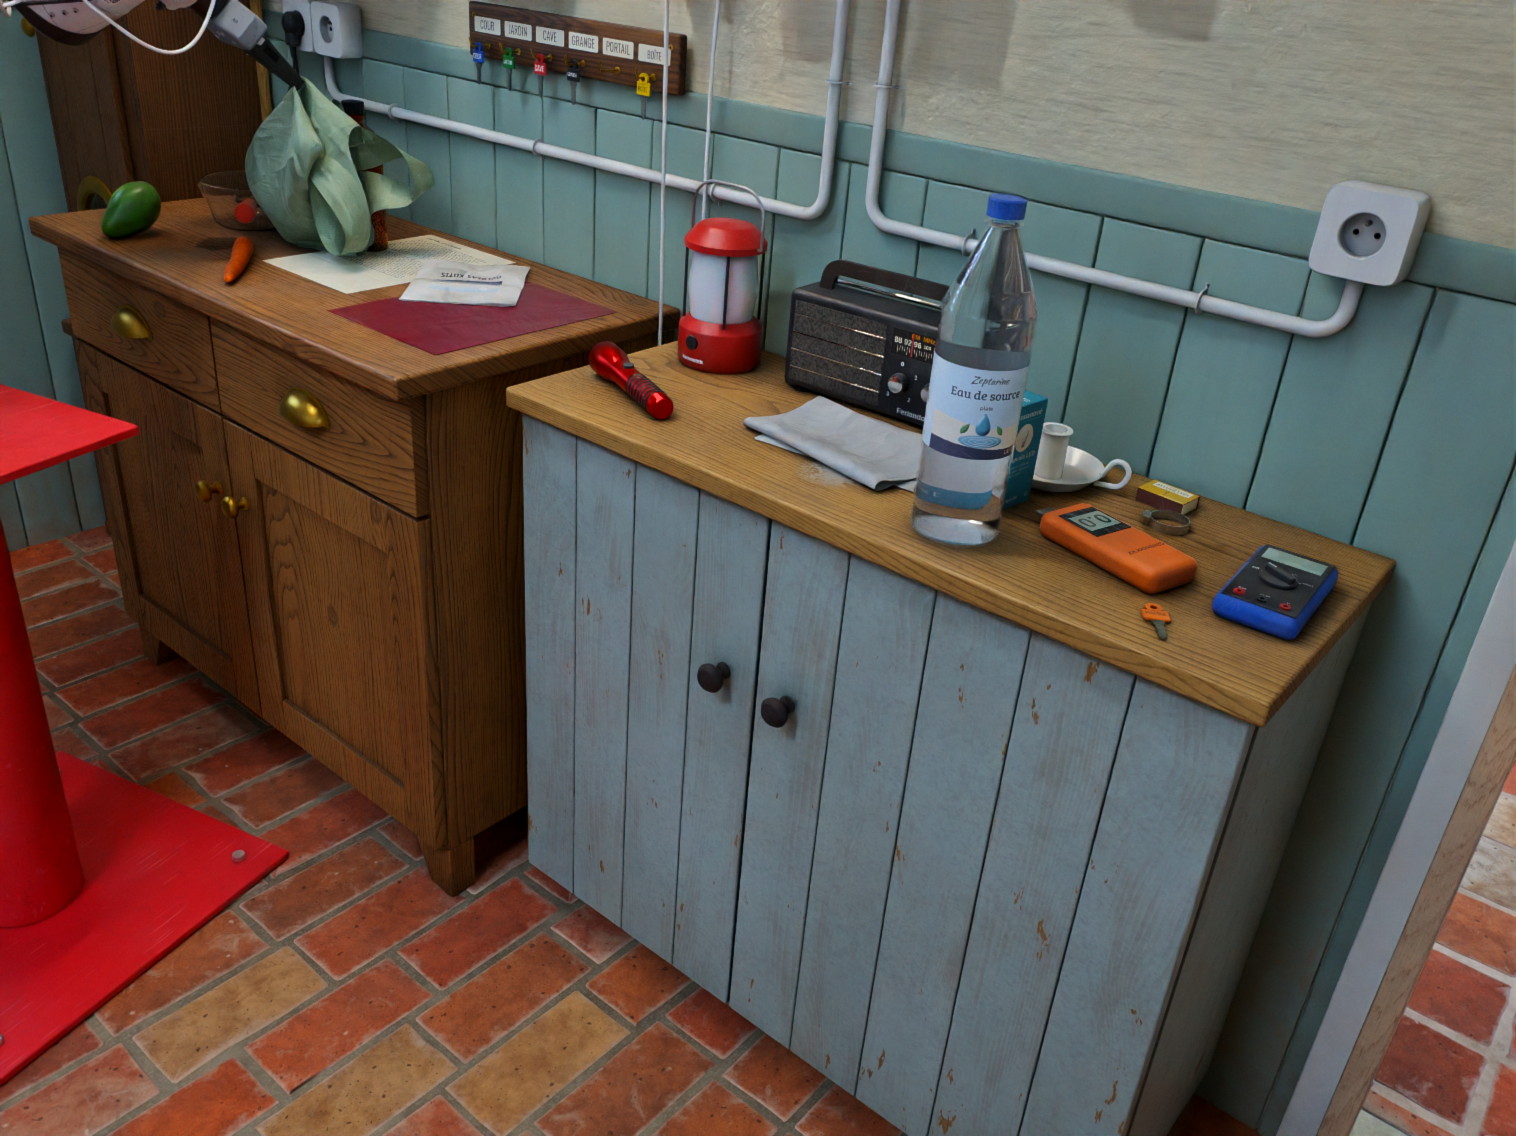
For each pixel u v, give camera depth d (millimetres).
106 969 1641
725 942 1557
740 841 1476
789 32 1512
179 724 2146
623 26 1646
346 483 1610
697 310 1550
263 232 1937
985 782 1200
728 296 1525
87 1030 1571
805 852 1404
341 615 1744
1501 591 1174
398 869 1869
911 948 1341
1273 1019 1500
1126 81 1270
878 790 1298
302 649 1857
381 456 1530
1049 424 1334
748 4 1538
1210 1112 1588
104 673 2266
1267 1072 1529
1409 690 1271
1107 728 1091
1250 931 1419
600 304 1728
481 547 1620
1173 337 1314
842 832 1354
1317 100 1161
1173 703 1041
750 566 1316
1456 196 1113
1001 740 1171
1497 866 2074
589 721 1596
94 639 2362
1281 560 1146
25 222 2429
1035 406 1223
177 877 1801
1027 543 1194
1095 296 1356
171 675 2273
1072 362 1399
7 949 1659
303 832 1926
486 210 1967
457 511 1565
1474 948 1894
